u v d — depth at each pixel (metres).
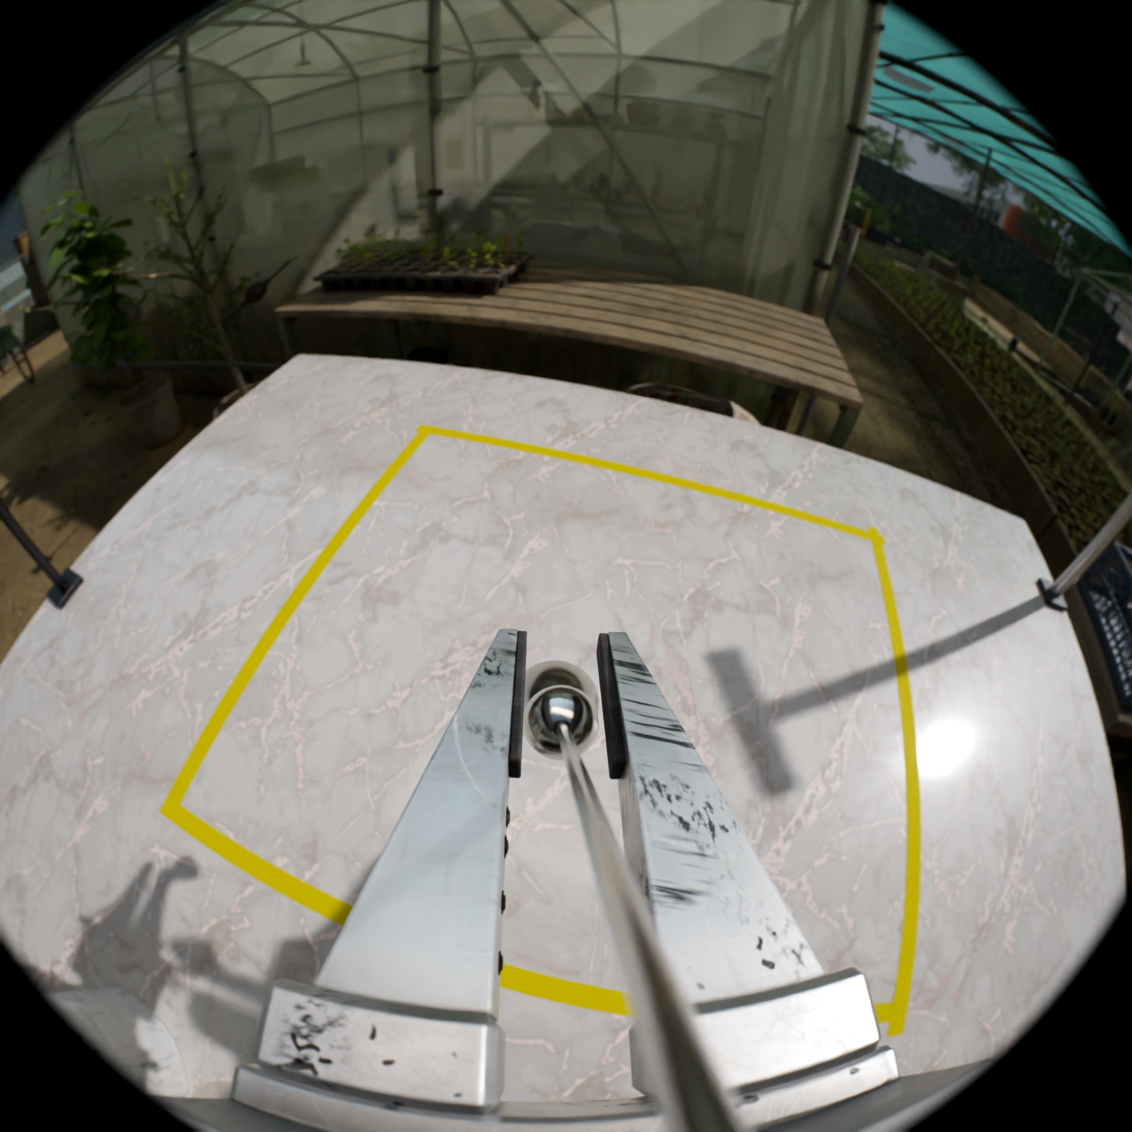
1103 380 3.904
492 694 0.081
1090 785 0.338
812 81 0.706
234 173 1.279
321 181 1.294
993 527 0.665
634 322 0.900
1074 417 3.459
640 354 1.559
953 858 0.325
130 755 0.367
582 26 0.761
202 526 0.587
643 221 1.207
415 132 1.112
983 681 0.459
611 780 0.402
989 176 6.028
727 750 0.420
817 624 0.517
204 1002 0.229
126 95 0.890
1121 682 0.703
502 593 0.532
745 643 0.499
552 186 1.190
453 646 0.486
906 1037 0.214
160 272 1.732
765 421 1.582
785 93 0.765
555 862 0.353
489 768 0.067
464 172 1.205
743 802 0.386
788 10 0.558
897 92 2.490
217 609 0.498
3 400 2.913
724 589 0.547
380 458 0.687
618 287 1.064
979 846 0.327
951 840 0.338
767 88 0.772
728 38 0.689
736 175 1.007
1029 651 0.487
